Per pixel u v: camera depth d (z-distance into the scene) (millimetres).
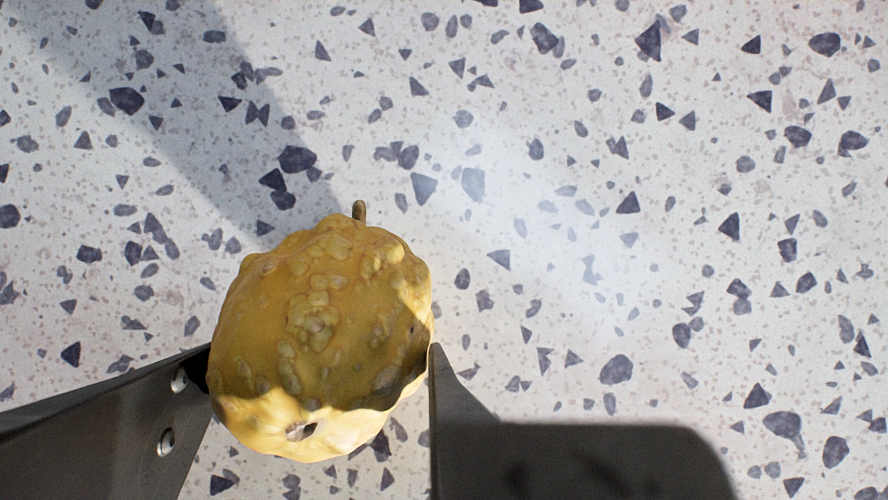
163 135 184
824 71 180
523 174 183
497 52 181
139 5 183
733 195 182
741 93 180
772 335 183
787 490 184
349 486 187
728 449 184
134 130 185
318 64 183
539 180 183
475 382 185
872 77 179
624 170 182
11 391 188
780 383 183
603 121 182
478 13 181
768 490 185
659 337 184
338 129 183
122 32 184
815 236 182
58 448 88
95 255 186
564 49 181
